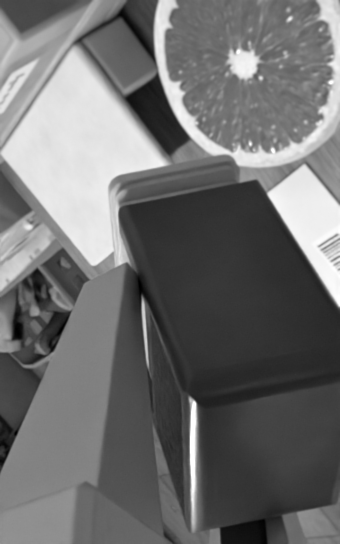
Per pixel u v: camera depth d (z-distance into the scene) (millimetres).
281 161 400
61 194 516
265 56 370
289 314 107
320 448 112
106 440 88
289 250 117
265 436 107
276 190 464
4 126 483
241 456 110
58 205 526
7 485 93
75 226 528
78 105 455
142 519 87
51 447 93
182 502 123
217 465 111
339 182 436
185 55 397
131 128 440
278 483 116
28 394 2644
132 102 495
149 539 80
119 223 131
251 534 127
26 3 369
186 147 490
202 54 391
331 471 116
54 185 515
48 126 483
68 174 499
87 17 413
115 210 144
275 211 125
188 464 111
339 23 339
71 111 462
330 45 347
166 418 122
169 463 129
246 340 104
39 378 2695
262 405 102
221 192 130
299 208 462
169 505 2673
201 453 108
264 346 103
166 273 116
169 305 111
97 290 118
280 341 103
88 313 114
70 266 1885
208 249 119
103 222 506
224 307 109
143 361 107
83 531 73
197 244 121
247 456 110
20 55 380
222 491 116
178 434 112
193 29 386
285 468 114
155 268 118
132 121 437
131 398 99
